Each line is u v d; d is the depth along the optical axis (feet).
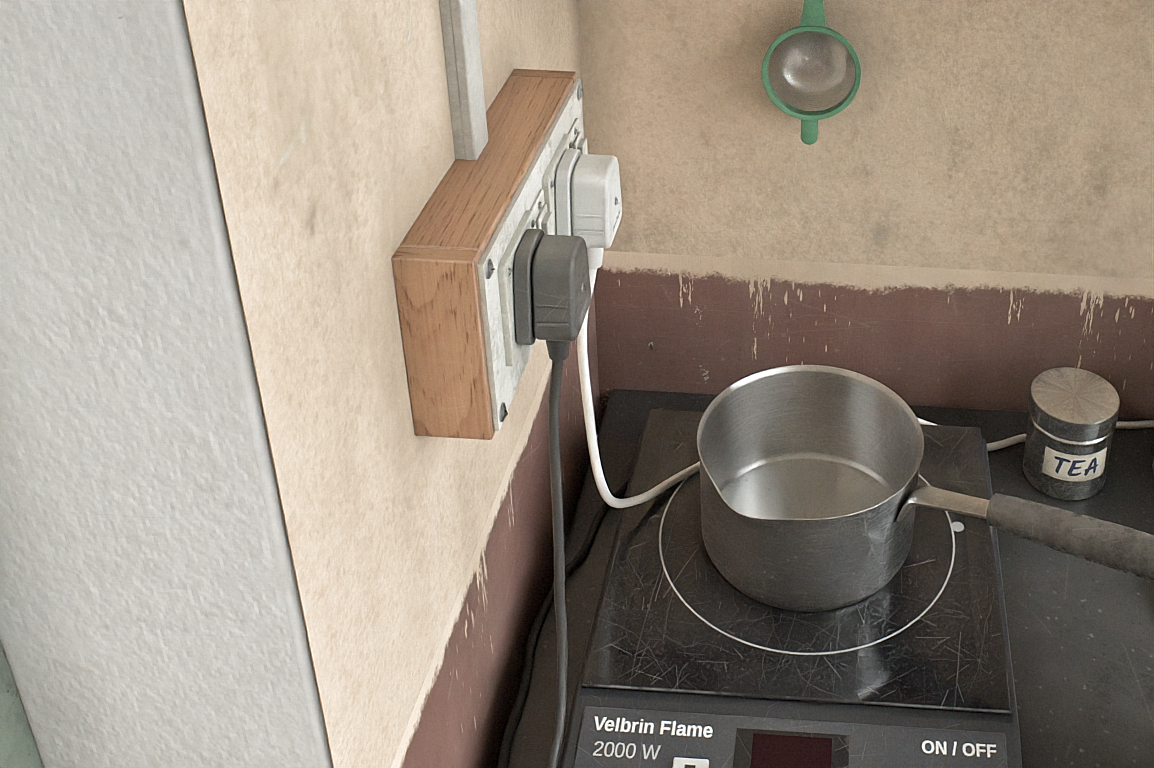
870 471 3.248
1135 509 3.482
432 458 2.325
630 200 3.620
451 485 2.448
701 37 3.392
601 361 3.869
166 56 1.422
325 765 1.929
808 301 3.736
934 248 3.636
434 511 2.351
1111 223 3.571
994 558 3.023
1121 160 3.485
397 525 2.154
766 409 3.213
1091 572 3.270
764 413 3.215
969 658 2.756
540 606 3.254
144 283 1.557
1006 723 2.626
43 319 1.589
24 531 1.747
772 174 3.560
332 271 1.830
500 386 2.216
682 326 3.798
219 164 1.487
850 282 3.700
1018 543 3.354
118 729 1.913
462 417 2.196
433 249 2.087
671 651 2.751
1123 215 3.558
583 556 3.251
